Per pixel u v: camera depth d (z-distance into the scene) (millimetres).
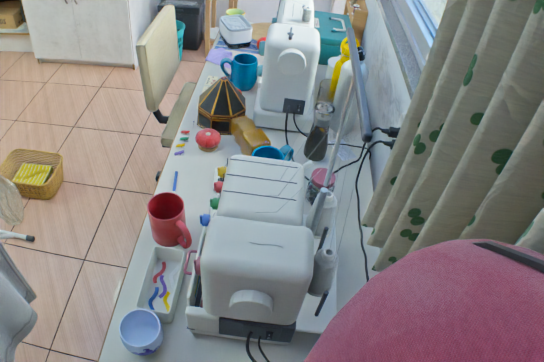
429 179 404
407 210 442
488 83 316
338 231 980
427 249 188
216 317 701
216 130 1173
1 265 382
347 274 898
